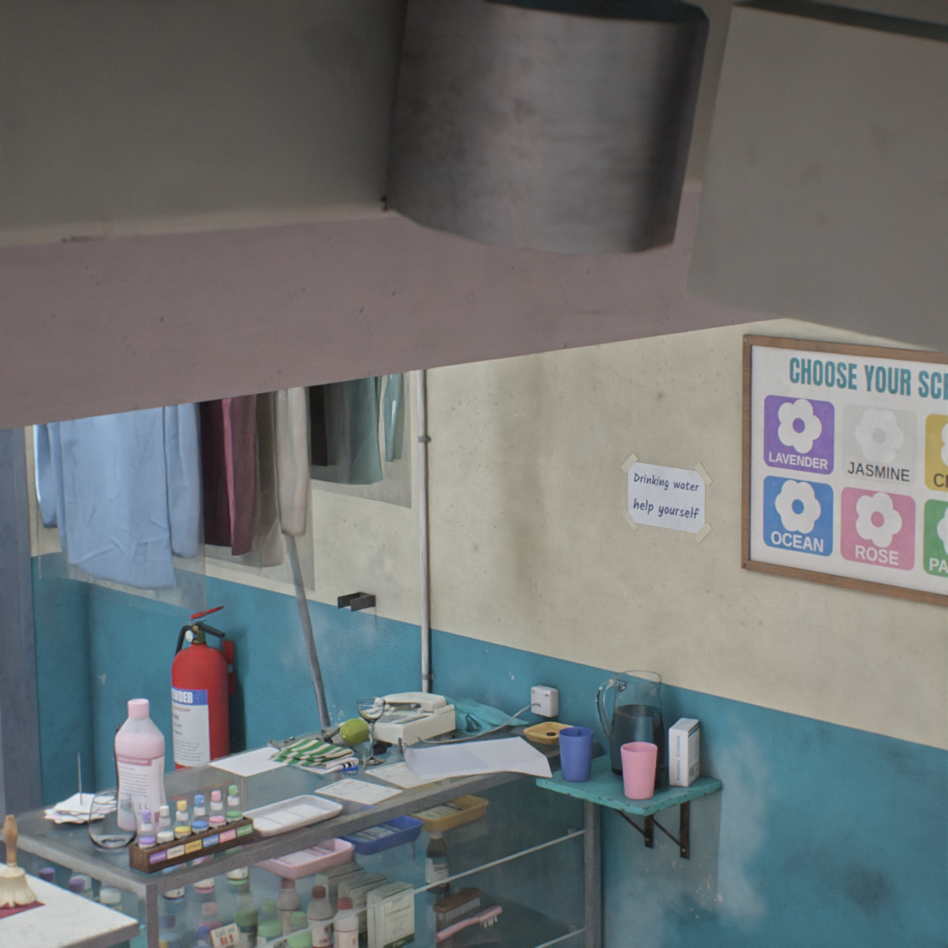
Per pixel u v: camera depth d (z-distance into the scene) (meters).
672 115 0.353
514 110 0.343
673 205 0.362
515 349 2.991
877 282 0.343
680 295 3.196
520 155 0.345
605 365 4.923
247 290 2.644
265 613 5.864
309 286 2.709
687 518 4.814
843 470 4.503
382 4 0.359
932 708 4.437
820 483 4.547
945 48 0.331
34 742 6.345
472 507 5.273
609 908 5.129
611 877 5.112
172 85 0.333
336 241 2.718
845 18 0.344
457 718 5.114
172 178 0.335
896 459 4.410
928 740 4.454
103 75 0.324
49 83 0.318
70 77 0.320
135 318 2.538
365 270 2.768
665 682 4.921
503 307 2.953
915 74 0.333
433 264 2.846
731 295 0.351
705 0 0.413
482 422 5.213
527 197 0.347
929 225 0.338
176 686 5.890
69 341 2.491
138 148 0.330
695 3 0.411
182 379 2.615
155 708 6.260
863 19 0.346
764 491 4.650
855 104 0.337
